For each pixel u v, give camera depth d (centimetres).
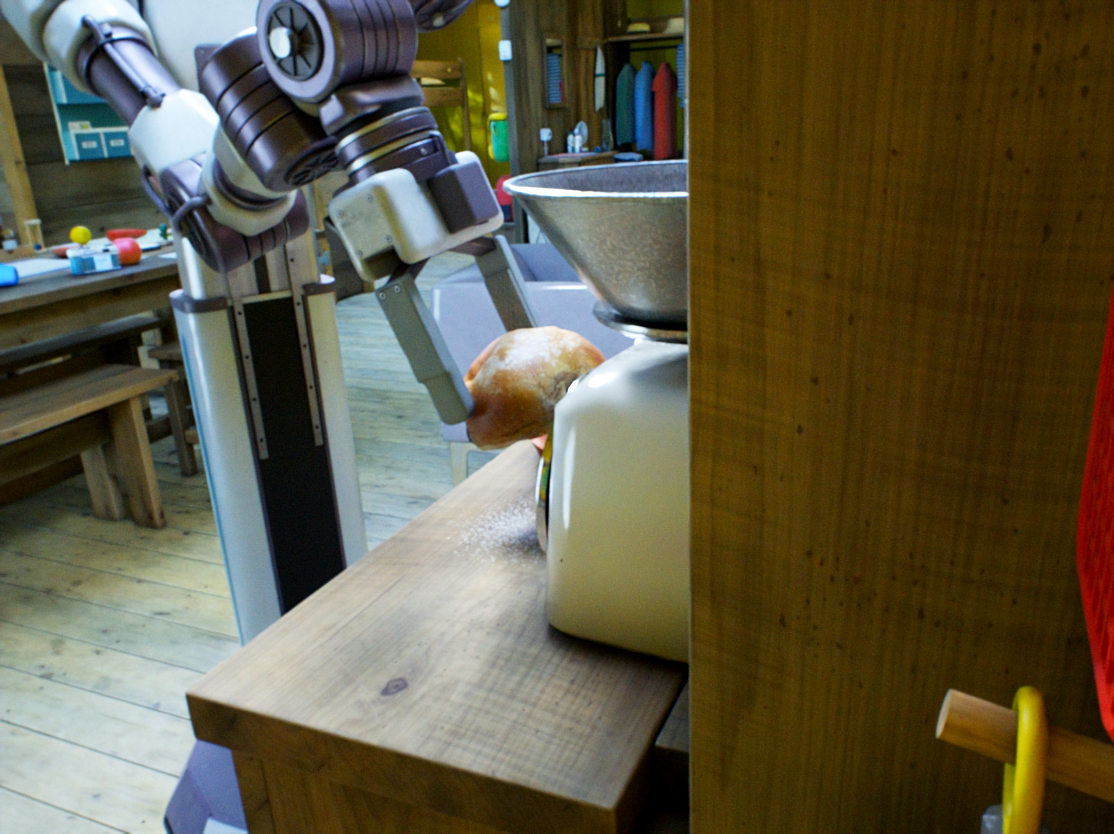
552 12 697.9
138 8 92.5
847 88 24.8
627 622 43.7
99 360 336.4
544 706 41.5
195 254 117.4
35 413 236.5
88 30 82.0
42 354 300.7
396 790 40.1
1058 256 24.1
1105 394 21.9
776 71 25.4
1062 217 23.8
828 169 25.7
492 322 231.1
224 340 121.1
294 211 78.4
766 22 25.1
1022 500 26.5
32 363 297.8
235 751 46.3
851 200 25.7
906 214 25.2
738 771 33.8
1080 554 22.9
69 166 412.6
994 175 24.1
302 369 128.3
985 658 28.5
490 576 53.3
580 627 45.1
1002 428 26.1
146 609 228.0
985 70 23.4
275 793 45.8
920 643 29.3
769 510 29.8
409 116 53.5
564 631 45.9
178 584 239.7
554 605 45.7
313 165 59.2
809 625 30.6
